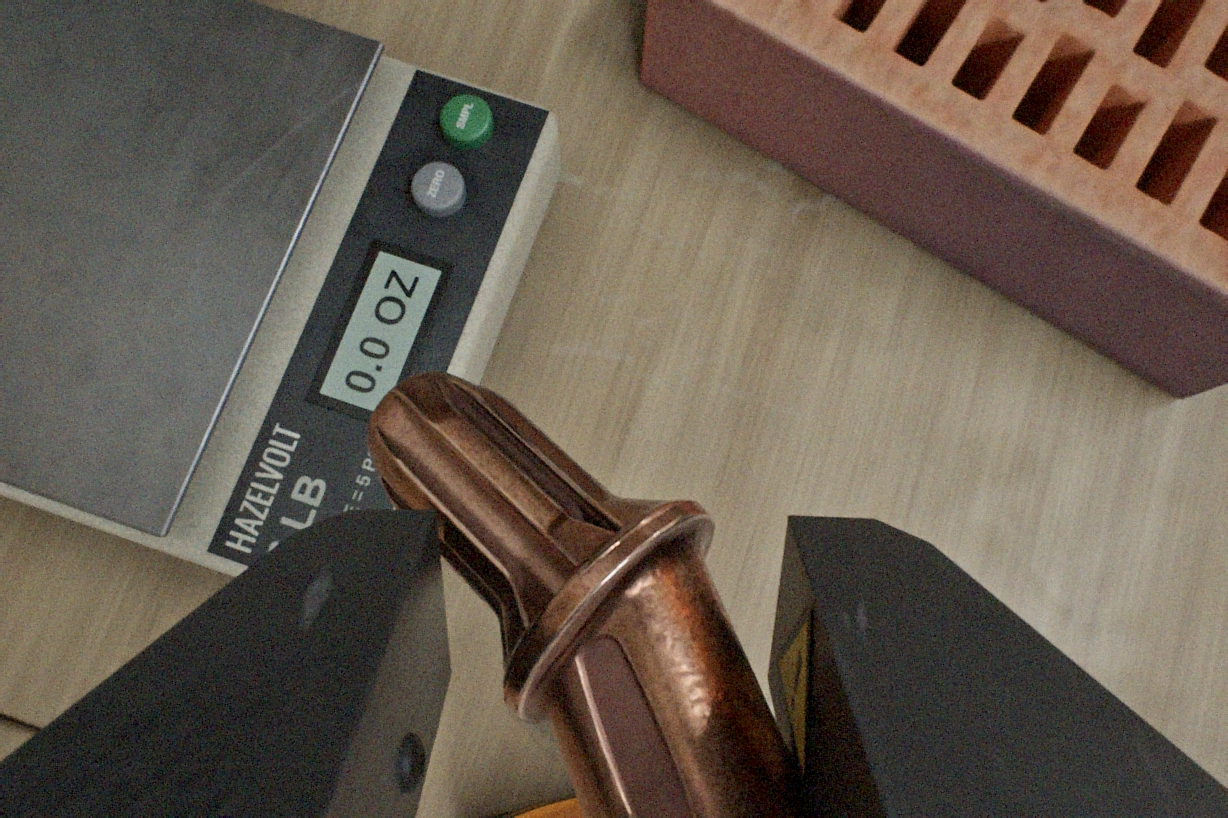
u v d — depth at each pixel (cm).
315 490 27.3
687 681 8.8
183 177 28.2
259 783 6.5
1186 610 31.9
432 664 9.9
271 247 27.7
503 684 9.3
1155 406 33.4
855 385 33.4
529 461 10.4
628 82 35.8
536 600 9.5
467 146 29.6
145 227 27.8
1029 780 6.6
